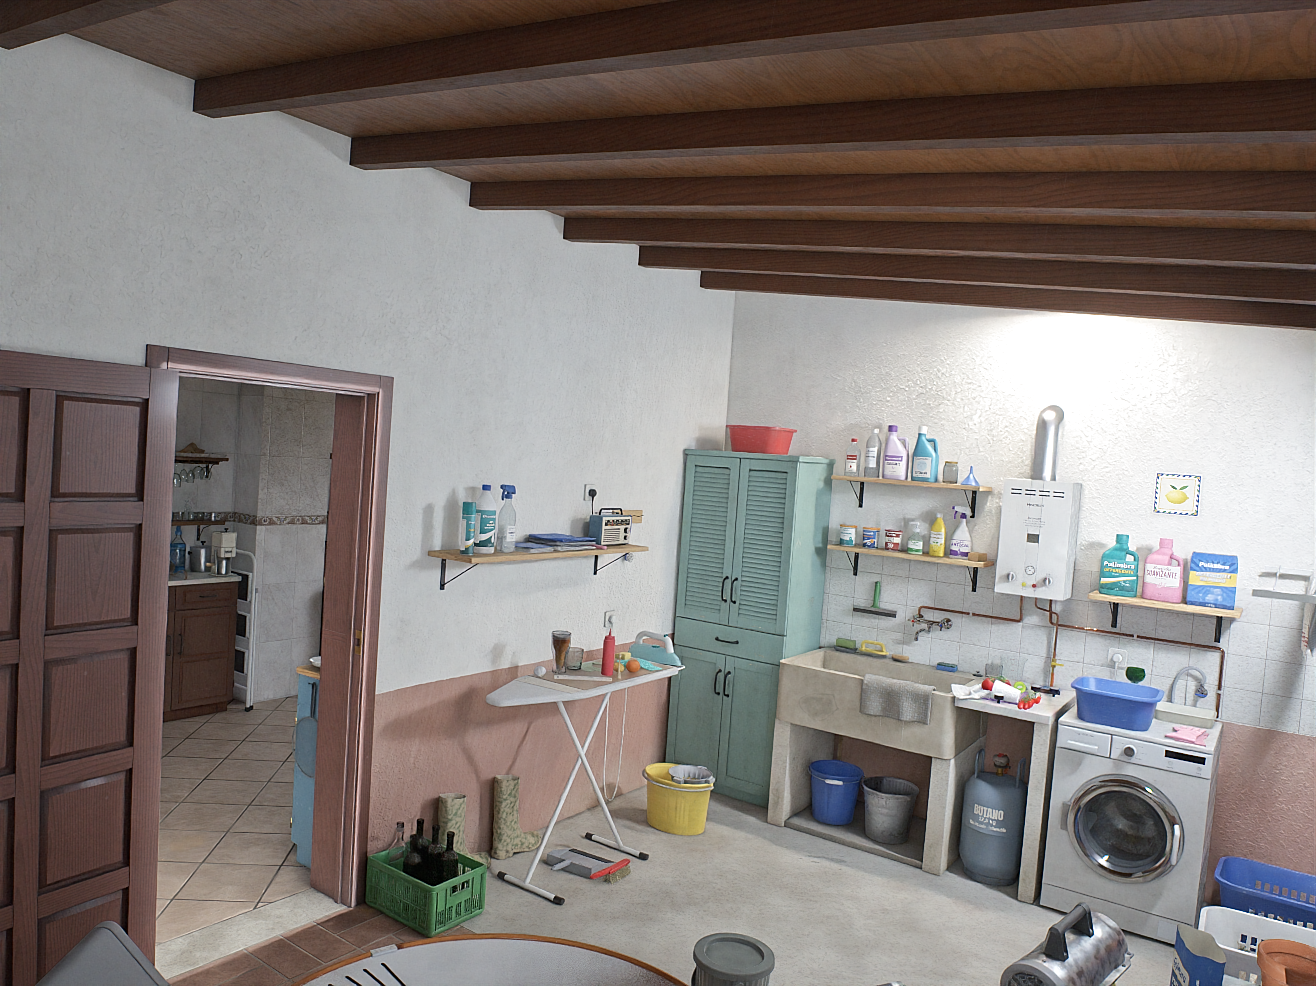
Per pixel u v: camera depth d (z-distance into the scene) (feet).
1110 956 10.070
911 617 16.499
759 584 16.615
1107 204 8.138
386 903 11.872
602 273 15.221
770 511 16.526
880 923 12.586
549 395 14.410
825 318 17.519
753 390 18.391
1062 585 14.371
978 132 6.860
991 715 15.672
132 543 9.146
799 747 16.064
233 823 14.298
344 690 12.061
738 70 7.140
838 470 17.336
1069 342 15.027
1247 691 13.524
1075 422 14.964
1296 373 13.218
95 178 8.837
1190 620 13.975
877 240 11.437
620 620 16.366
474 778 13.715
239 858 13.122
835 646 17.107
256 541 20.508
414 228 12.038
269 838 13.861
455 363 12.798
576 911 12.366
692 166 10.204
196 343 9.804
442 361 12.606
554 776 15.219
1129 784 12.529
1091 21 4.759
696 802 15.121
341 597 12.114
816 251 14.037
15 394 8.118
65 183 8.623
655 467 16.871
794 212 11.678
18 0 7.471
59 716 8.640
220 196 9.881
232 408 20.805
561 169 11.243
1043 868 13.790
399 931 11.505
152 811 9.517
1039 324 15.300
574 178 11.619
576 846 14.442
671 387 17.087
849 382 17.229
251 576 20.070
